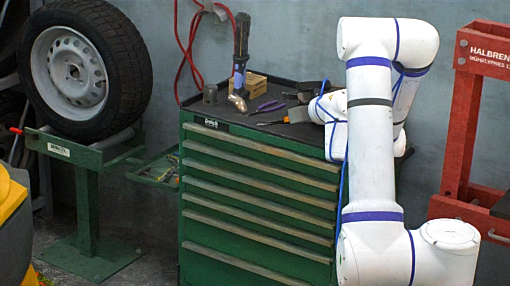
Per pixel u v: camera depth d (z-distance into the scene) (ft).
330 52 12.087
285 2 12.173
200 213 12.096
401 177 12.181
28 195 7.781
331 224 10.984
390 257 8.044
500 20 10.736
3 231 7.242
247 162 11.307
